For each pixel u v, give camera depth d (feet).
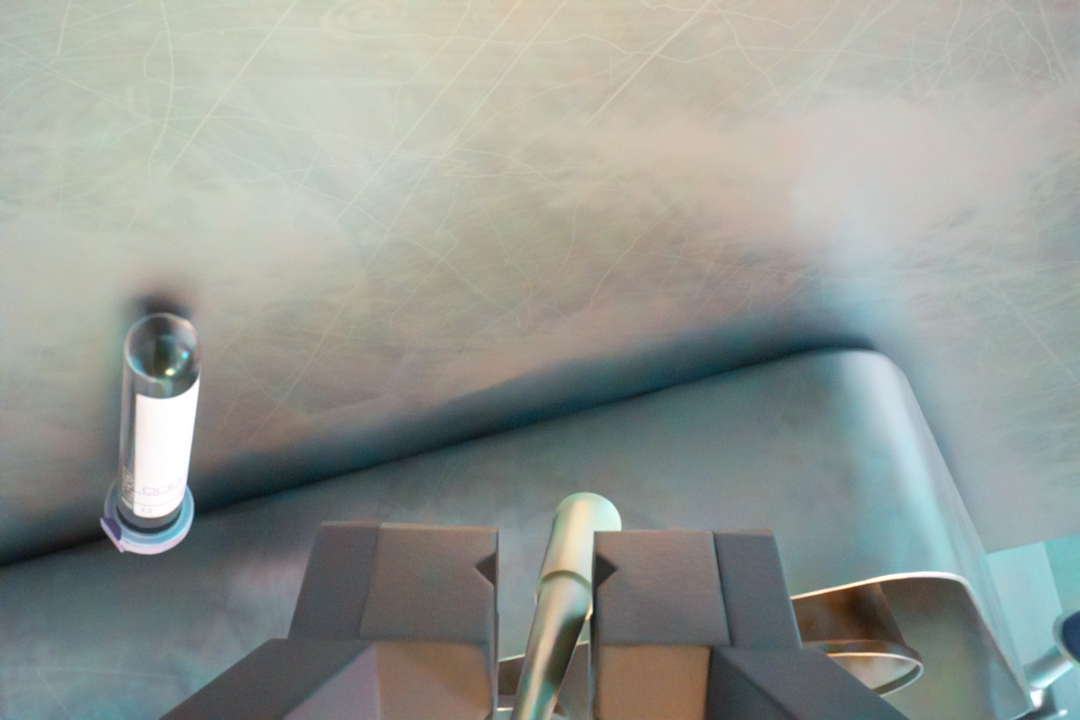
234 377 0.863
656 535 0.369
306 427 0.941
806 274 0.823
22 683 1.035
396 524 0.375
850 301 0.861
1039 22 0.633
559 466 0.932
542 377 0.911
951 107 0.686
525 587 0.905
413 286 0.786
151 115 0.624
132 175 0.663
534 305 0.822
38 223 0.691
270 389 0.884
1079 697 2.224
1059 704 1.880
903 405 0.887
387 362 0.867
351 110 0.636
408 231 0.734
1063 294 0.884
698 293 0.830
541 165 0.692
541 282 0.798
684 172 0.712
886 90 0.667
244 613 0.983
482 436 0.987
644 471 0.906
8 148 0.634
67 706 1.010
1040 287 0.871
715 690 0.331
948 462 1.136
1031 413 1.060
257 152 0.657
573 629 0.380
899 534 0.829
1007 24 0.632
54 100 0.608
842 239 0.791
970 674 1.305
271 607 0.976
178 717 0.301
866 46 0.635
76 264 0.728
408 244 0.746
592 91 0.643
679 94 0.652
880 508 0.838
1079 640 1.769
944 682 1.312
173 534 0.952
